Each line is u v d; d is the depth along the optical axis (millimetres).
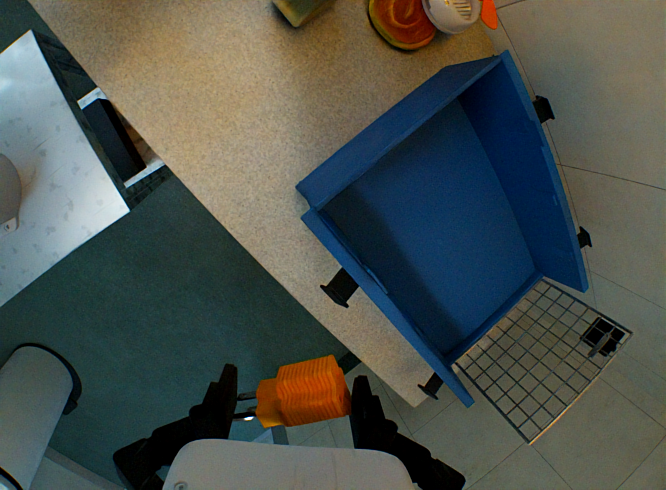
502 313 639
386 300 416
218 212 449
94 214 537
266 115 426
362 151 390
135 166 923
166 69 371
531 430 873
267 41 394
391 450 151
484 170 540
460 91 356
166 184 1194
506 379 1061
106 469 1525
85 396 1355
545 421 864
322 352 1631
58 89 450
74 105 491
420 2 379
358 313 563
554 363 980
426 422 1134
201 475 106
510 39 437
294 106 432
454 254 576
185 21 357
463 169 528
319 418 176
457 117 496
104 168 520
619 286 591
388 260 542
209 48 378
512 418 943
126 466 114
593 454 696
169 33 357
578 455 723
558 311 964
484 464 887
